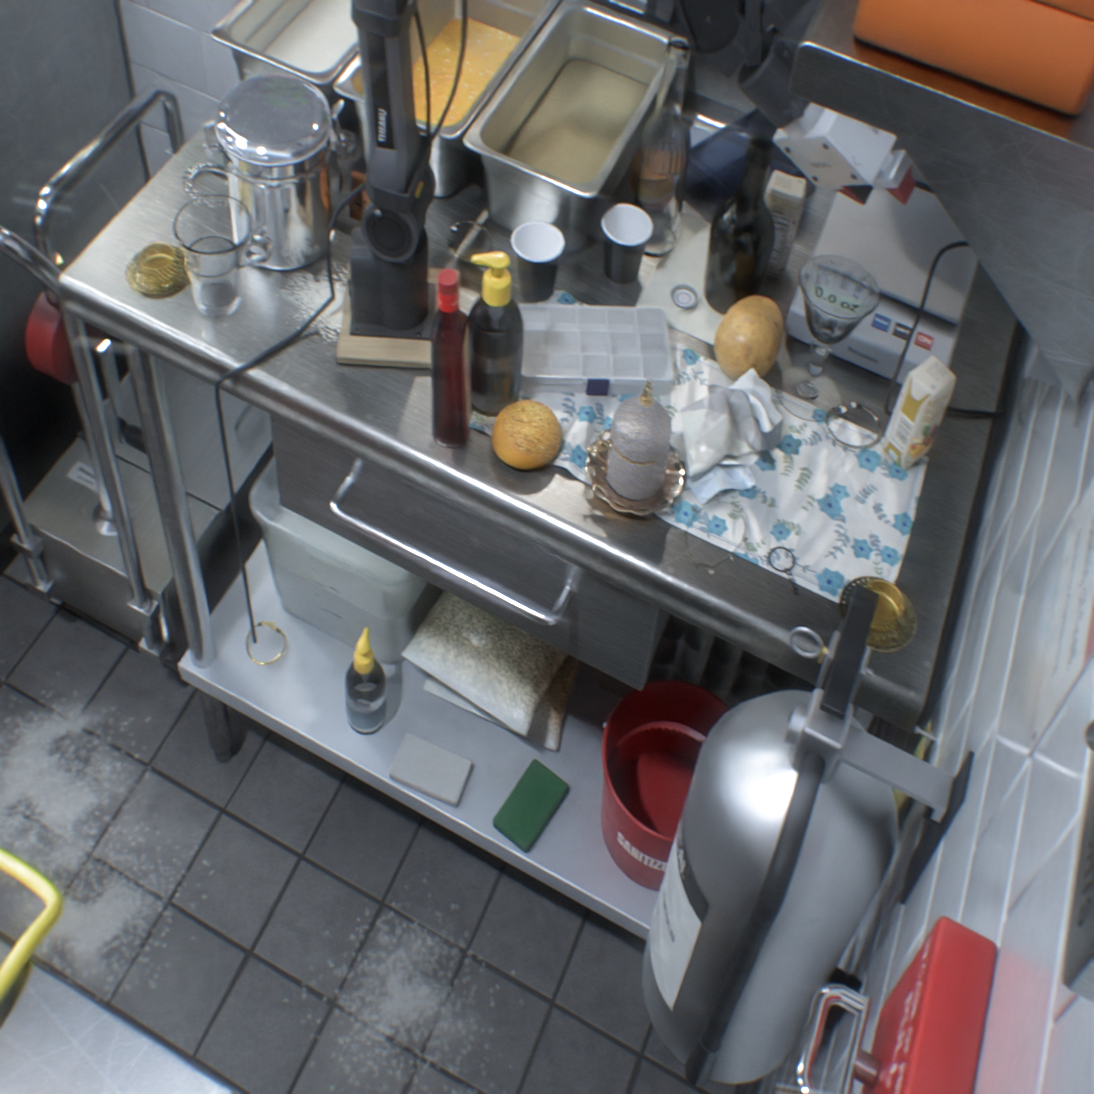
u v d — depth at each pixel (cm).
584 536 123.3
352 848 202.8
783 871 90.8
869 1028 99.2
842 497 128.6
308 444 136.4
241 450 211.9
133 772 207.0
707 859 101.7
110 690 215.3
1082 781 61.7
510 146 150.4
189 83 208.2
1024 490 111.0
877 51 81.6
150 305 136.0
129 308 135.5
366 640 175.2
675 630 200.5
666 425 121.4
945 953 66.5
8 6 182.2
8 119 189.4
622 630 131.1
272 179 132.0
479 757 185.1
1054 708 71.7
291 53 157.2
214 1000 187.2
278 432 137.6
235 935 193.0
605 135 152.8
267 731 213.3
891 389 129.4
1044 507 98.0
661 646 197.9
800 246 151.1
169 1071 48.1
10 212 196.2
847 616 98.1
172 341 134.2
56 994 49.3
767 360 132.3
